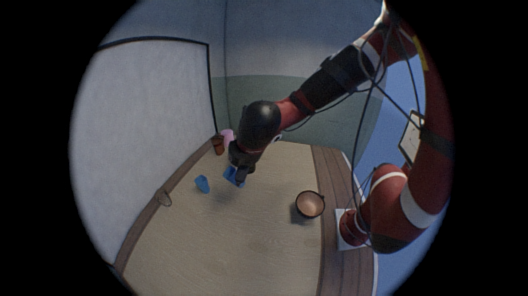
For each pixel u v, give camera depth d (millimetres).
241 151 294
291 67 1156
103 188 145
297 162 806
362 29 518
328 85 202
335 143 1591
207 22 627
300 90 271
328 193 574
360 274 159
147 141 453
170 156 649
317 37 844
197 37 637
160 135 545
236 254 328
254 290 201
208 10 518
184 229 379
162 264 195
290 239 384
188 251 297
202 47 644
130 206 304
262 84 1351
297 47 989
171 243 301
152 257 197
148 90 381
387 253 65
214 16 651
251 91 1430
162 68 412
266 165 779
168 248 275
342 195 549
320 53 963
